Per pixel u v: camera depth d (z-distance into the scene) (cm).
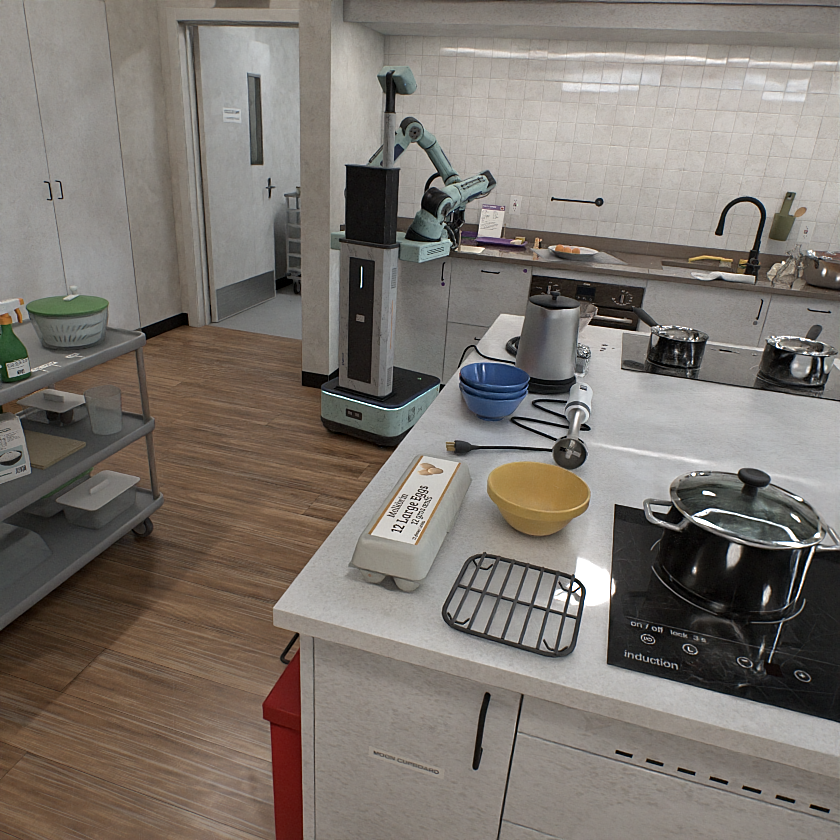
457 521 104.4
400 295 388.0
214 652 202.5
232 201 519.7
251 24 424.9
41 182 369.1
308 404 386.3
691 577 88.6
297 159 641.2
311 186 363.6
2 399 174.2
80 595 222.5
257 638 209.1
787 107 351.9
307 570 90.7
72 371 196.3
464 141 406.8
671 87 364.2
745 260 379.3
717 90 358.4
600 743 79.1
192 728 176.7
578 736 79.7
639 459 129.0
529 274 361.4
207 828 151.9
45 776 161.2
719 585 86.1
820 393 170.4
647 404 156.7
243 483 297.9
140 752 169.0
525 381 140.5
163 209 472.6
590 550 99.2
